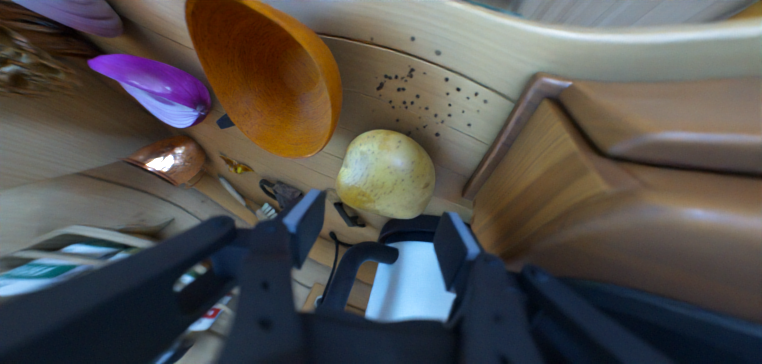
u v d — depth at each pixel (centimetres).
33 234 38.5
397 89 14.9
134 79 16.4
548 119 9.1
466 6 9.2
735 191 5.8
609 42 8.7
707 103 6.9
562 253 6.1
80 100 29.5
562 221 5.6
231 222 6.0
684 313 5.8
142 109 33.4
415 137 17.8
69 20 16.6
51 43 22.0
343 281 19.8
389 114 17.0
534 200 8.7
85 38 23.0
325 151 23.4
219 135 30.0
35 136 28.7
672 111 6.5
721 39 8.5
